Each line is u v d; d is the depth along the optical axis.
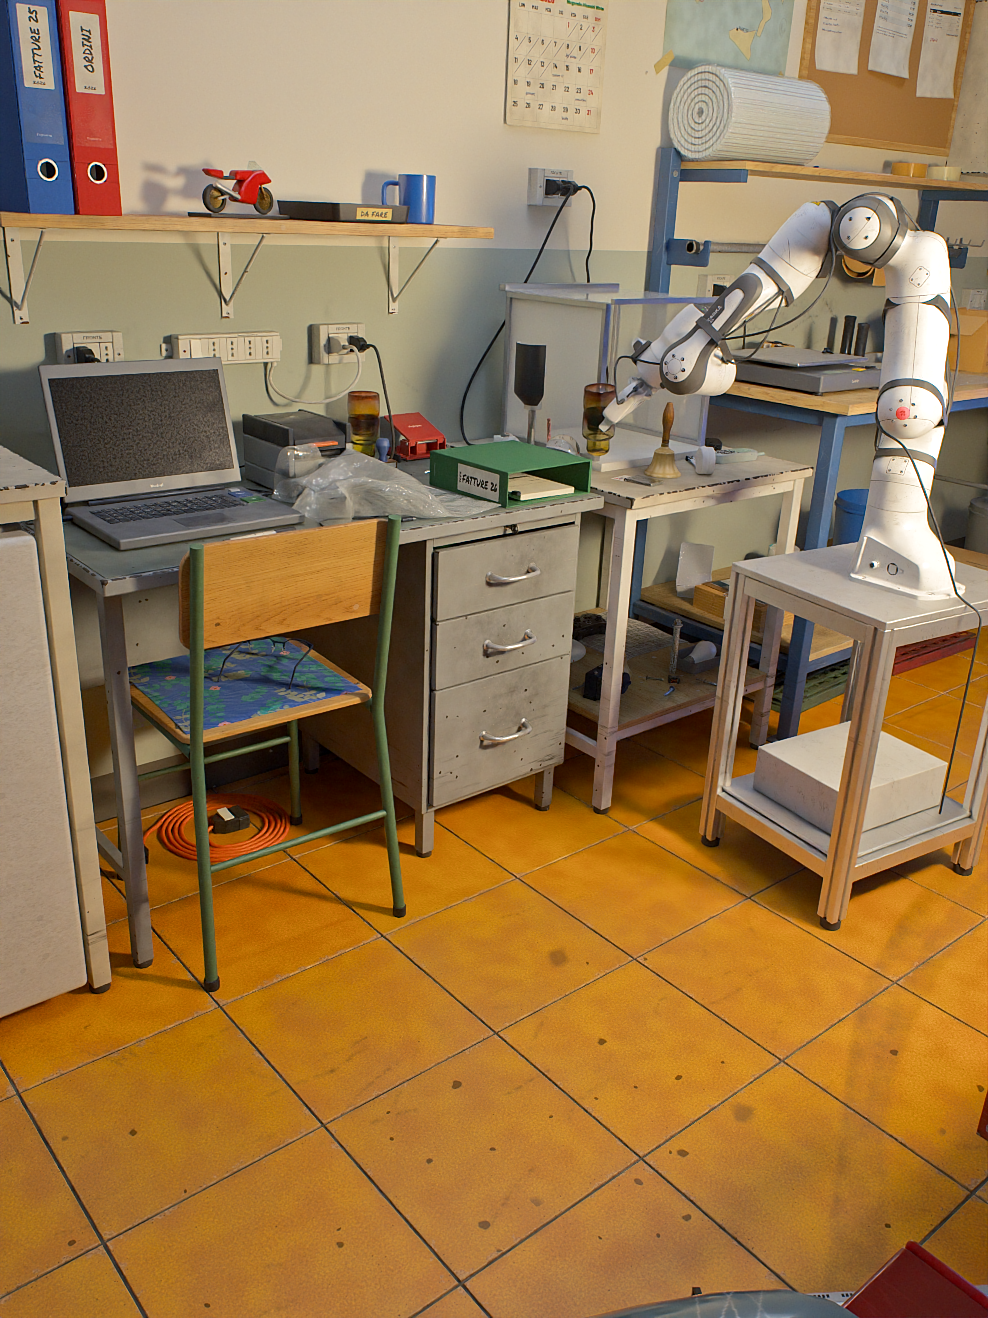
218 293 2.252
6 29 1.628
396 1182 1.578
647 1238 1.508
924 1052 1.871
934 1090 1.789
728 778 2.400
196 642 1.728
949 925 2.216
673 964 2.064
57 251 2.033
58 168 1.722
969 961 2.109
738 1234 1.519
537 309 2.554
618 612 2.382
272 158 2.236
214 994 1.935
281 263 2.318
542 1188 1.578
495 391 2.788
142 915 1.956
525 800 2.618
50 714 1.686
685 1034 1.888
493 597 2.217
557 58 2.583
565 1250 1.485
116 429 1.983
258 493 2.116
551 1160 1.625
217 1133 1.647
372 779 2.427
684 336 2.146
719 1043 1.871
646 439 2.784
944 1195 1.595
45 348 2.072
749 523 3.636
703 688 2.723
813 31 3.097
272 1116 1.682
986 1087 1.800
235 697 2.006
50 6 1.647
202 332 2.256
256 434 2.203
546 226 2.729
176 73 2.069
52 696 1.682
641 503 2.291
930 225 3.657
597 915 2.199
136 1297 1.399
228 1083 1.741
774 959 2.091
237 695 2.014
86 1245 1.463
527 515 2.165
